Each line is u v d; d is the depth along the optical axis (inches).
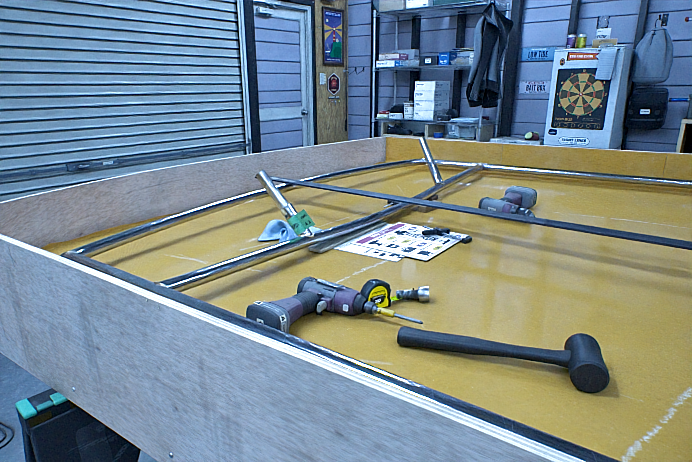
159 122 151.23
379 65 191.45
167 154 154.76
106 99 137.58
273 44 187.83
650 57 141.33
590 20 161.28
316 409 19.17
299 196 74.75
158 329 24.59
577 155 79.45
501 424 20.07
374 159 95.76
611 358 30.01
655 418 24.33
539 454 14.08
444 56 174.23
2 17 115.01
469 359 29.54
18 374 86.00
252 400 21.48
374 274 43.63
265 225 59.38
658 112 147.39
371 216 57.54
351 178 86.72
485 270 44.86
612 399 25.83
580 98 145.07
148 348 25.67
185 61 154.91
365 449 18.14
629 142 162.65
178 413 25.57
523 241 53.19
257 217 63.08
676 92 151.60
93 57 132.79
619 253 49.32
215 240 53.17
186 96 157.43
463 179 78.99
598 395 26.16
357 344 31.05
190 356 23.50
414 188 78.49
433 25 195.33
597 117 143.47
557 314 36.03
